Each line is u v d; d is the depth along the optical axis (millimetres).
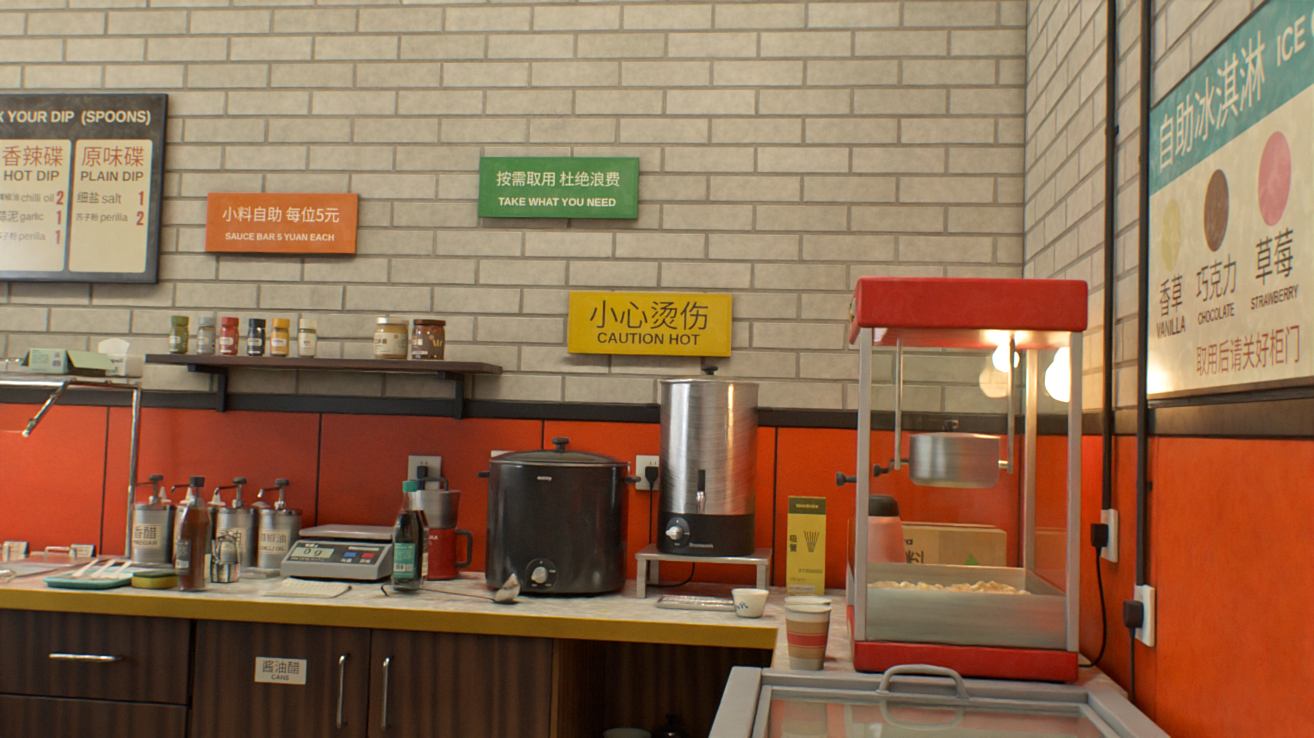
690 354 3106
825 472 3065
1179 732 1680
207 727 2565
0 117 3372
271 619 2542
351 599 2610
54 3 3403
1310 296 1224
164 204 3327
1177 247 1679
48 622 2624
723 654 3043
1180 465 1705
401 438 3206
